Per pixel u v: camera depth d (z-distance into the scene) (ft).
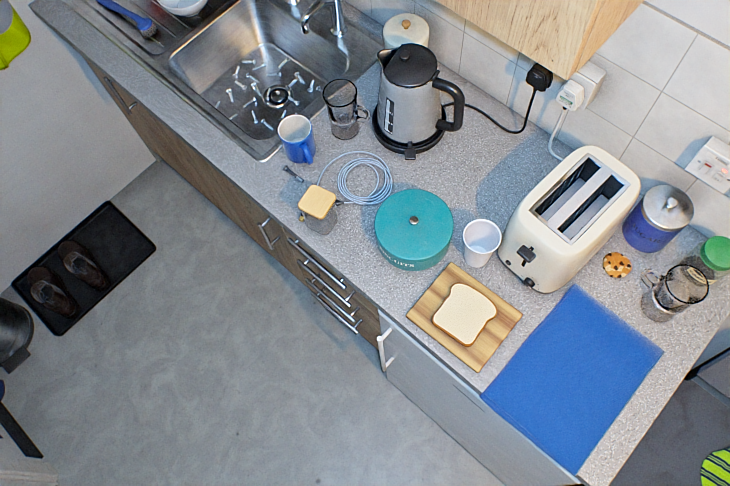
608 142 4.223
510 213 4.370
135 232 7.846
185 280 7.538
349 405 6.782
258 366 7.029
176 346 7.188
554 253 3.582
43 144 6.699
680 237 4.215
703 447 4.962
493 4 2.643
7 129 6.230
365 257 4.293
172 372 7.058
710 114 3.429
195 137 4.814
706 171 3.611
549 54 2.622
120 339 7.265
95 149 7.340
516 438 4.120
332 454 6.573
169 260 7.667
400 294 4.162
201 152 4.750
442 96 4.839
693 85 3.368
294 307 7.306
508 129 4.671
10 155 6.456
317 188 4.180
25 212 7.107
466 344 3.900
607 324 3.928
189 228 7.842
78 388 7.043
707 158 3.544
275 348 7.107
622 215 3.689
